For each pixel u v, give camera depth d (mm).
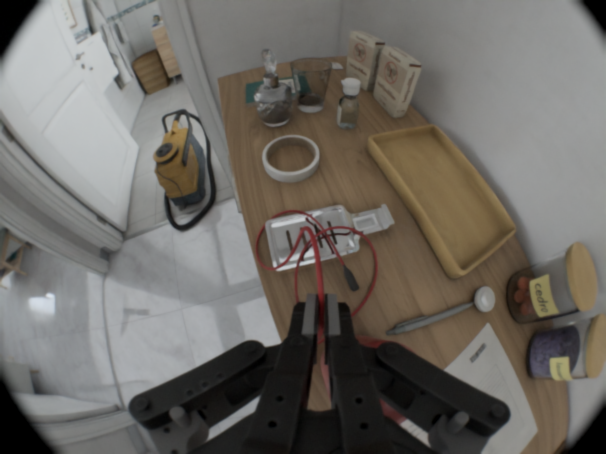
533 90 171
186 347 851
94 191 868
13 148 277
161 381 744
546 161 196
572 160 150
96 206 869
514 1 107
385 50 336
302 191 316
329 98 439
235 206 1234
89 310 864
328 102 430
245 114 411
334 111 413
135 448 443
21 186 370
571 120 130
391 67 343
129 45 1528
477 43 219
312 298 114
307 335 86
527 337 197
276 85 320
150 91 2085
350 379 56
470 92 288
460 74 288
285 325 230
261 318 945
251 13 440
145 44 1664
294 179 318
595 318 89
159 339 854
